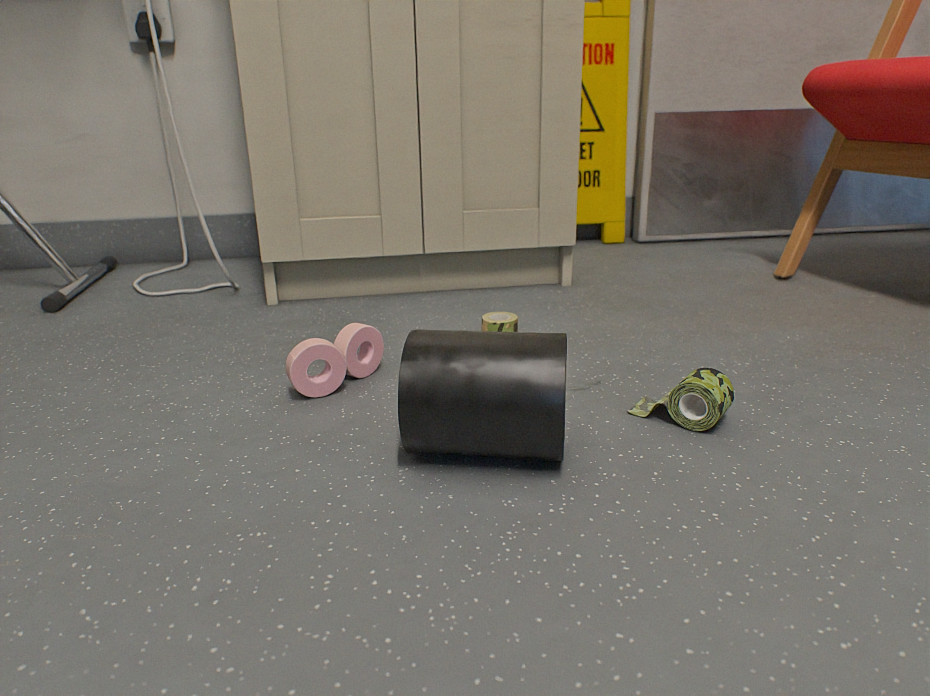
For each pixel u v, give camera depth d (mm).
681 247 1594
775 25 1504
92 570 534
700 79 1523
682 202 1613
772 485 629
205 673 435
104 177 1481
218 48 1434
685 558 533
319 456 696
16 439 745
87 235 1511
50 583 520
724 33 1496
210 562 540
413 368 632
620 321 1088
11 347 1027
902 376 860
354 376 875
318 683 426
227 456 700
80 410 812
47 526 590
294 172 1124
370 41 1076
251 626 473
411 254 1203
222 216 1545
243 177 1528
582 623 470
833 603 484
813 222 1266
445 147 1149
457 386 622
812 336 1005
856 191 1661
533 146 1180
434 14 1077
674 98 1530
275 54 1059
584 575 517
